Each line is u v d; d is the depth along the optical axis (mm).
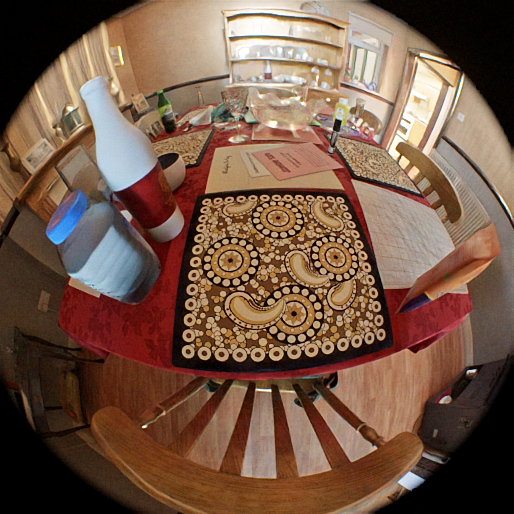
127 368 746
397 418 481
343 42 550
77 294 230
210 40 725
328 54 814
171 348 195
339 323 202
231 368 181
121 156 127
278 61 1020
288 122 431
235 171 364
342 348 185
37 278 484
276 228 279
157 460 76
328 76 1105
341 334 194
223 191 332
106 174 133
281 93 901
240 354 190
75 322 200
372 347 179
